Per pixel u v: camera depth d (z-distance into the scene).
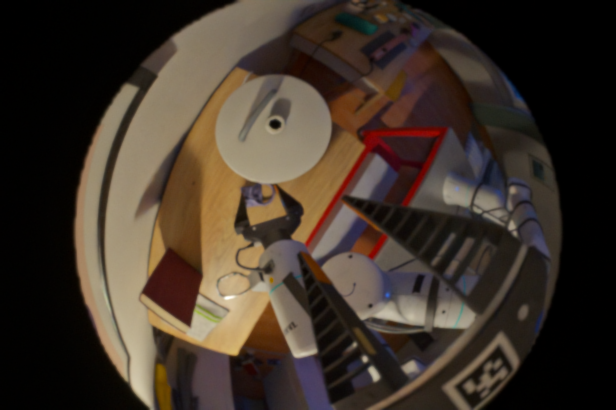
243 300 0.602
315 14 0.370
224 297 0.571
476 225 0.066
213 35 0.135
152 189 0.336
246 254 0.545
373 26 0.363
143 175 0.257
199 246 0.488
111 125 0.069
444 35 0.632
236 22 0.142
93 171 0.070
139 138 0.175
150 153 0.245
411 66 1.200
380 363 0.073
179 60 0.125
